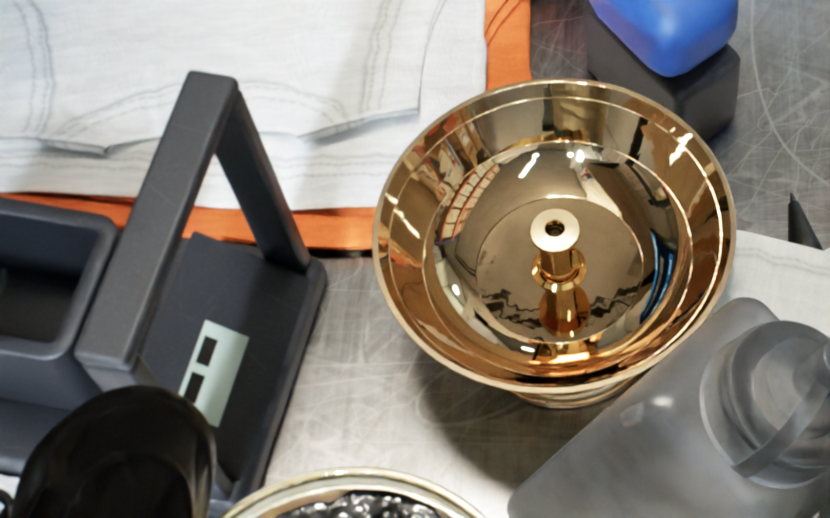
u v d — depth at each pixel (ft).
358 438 1.734
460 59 1.932
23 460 1.663
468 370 1.531
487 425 1.743
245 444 1.667
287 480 1.298
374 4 1.964
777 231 1.871
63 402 1.657
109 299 1.338
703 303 1.582
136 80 1.905
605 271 1.692
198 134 1.422
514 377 1.568
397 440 1.733
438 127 1.680
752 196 1.895
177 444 1.176
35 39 1.935
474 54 1.937
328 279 1.833
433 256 1.675
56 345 1.550
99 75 1.909
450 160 1.701
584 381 1.548
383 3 1.965
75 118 1.872
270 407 1.700
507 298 1.675
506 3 1.999
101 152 1.836
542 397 1.736
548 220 1.622
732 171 1.912
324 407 1.752
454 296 1.665
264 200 1.631
